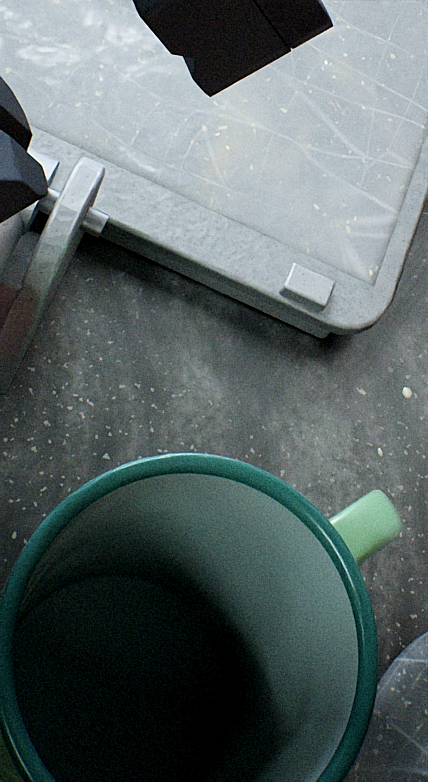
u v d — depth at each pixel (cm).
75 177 36.7
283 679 36.5
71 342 44.5
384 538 35.6
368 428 46.5
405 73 50.5
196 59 13.1
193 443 44.3
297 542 34.0
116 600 41.1
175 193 45.5
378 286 46.4
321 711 33.4
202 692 40.8
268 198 46.5
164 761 39.6
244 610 38.6
